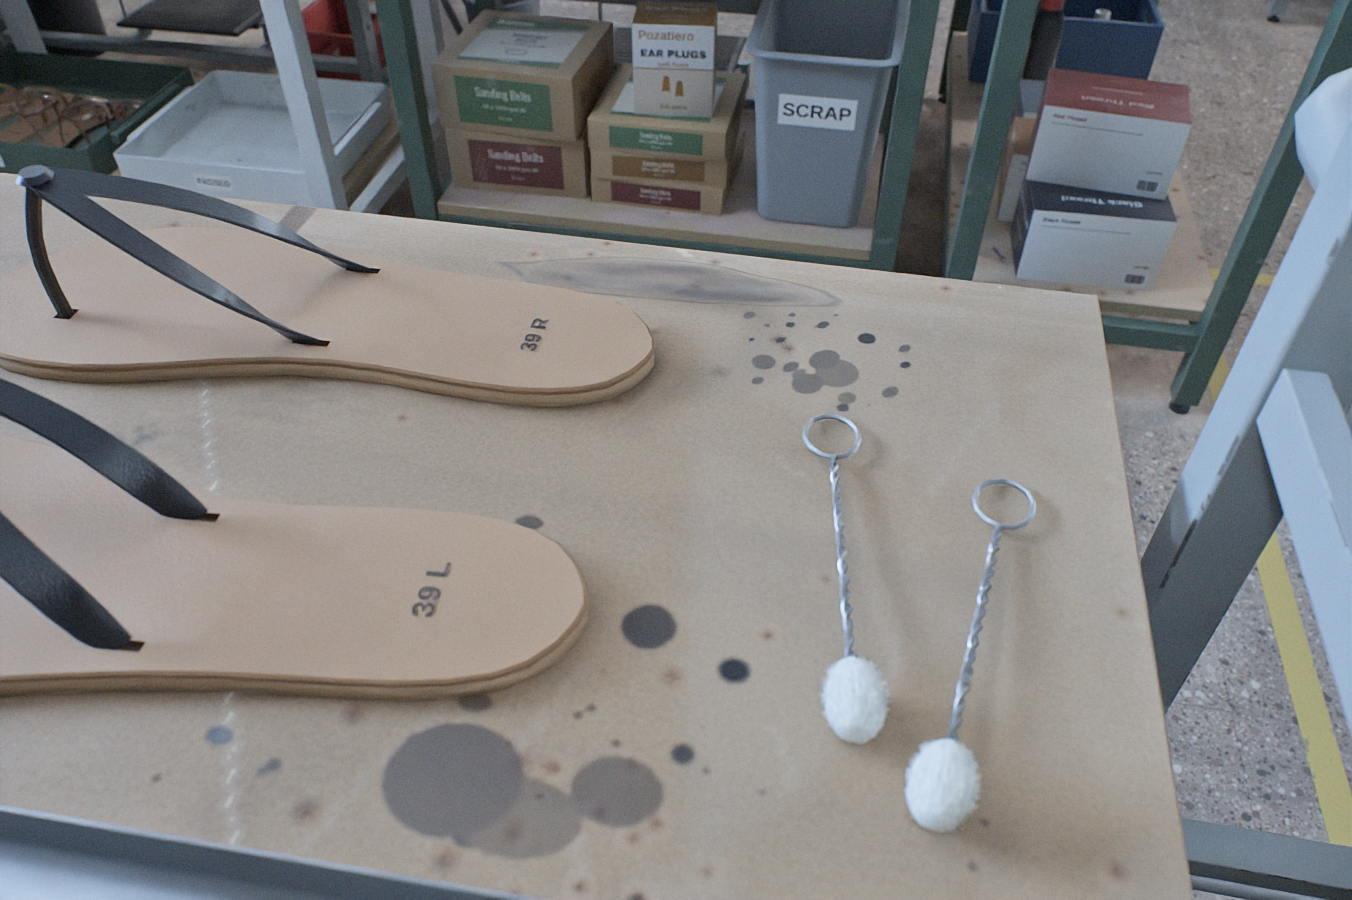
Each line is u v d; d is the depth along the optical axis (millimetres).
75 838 234
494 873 240
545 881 239
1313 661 1362
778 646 287
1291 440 272
